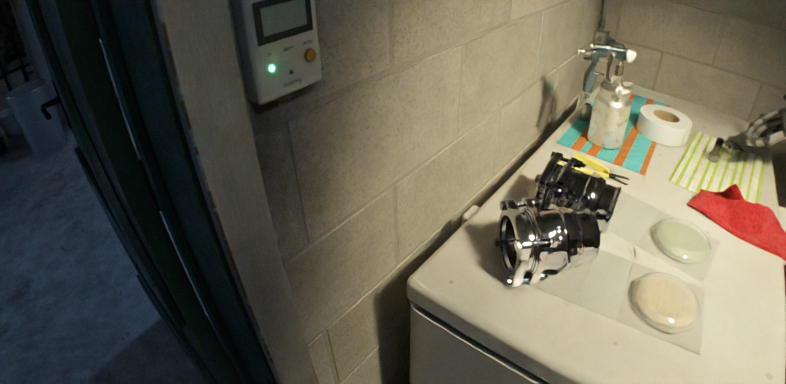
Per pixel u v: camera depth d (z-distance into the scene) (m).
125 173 0.534
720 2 1.198
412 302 0.692
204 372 1.005
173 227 0.545
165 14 0.309
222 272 0.499
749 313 0.554
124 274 1.811
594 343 0.548
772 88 1.189
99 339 1.493
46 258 1.880
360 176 0.637
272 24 0.388
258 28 0.378
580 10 1.237
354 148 0.602
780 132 0.754
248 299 0.507
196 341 0.778
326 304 0.686
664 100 1.268
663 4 1.343
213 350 0.785
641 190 0.850
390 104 0.632
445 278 0.669
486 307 0.616
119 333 1.527
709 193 0.820
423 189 0.810
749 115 1.290
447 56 0.709
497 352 0.598
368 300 0.796
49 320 1.548
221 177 0.415
